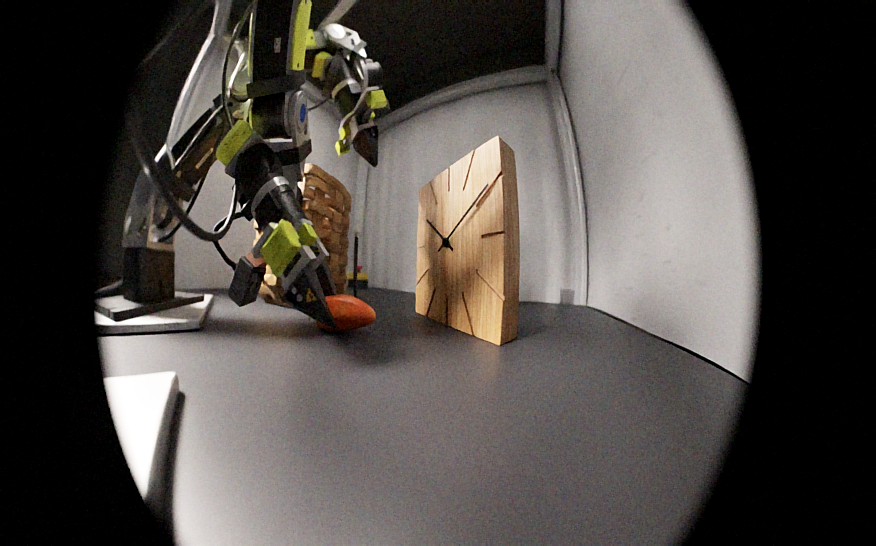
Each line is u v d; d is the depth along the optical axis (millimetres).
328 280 215
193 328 85
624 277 214
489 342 193
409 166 742
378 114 338
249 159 122
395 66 1302
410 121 750
